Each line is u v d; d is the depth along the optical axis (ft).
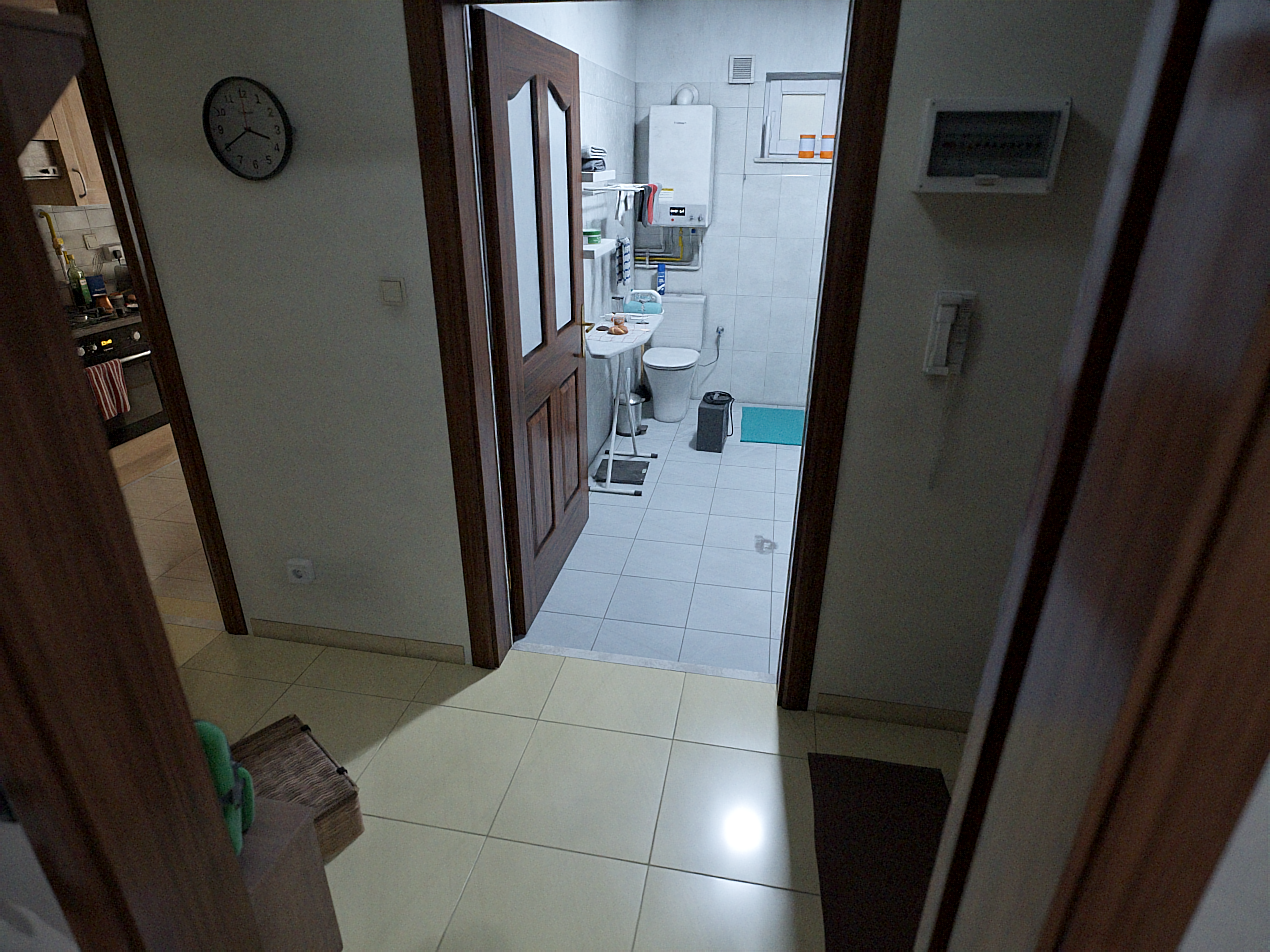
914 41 5.386
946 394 6.254
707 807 6.804
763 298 16.732
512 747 7.469
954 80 5.436
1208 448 1.471
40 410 2.402
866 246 5.984
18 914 3.118
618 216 12.354
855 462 6.770
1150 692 1.693
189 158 6.812
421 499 7.859
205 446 8.124
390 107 6.284
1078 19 5.153
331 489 8.033
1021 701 2.339
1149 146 1.795
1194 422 1.526
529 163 8.048
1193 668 1.602
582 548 11.222
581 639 9.130
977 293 5.992
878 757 7.383
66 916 2.993
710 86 15.210
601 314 14.098
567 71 8.931
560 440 9.984
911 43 5.394
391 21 6.008
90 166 12.522
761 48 14.763
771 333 17.017
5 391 2.286
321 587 8.635
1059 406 2.152
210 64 6.427
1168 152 1.792
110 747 2.778
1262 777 1.726
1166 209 1.707
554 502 9.961
